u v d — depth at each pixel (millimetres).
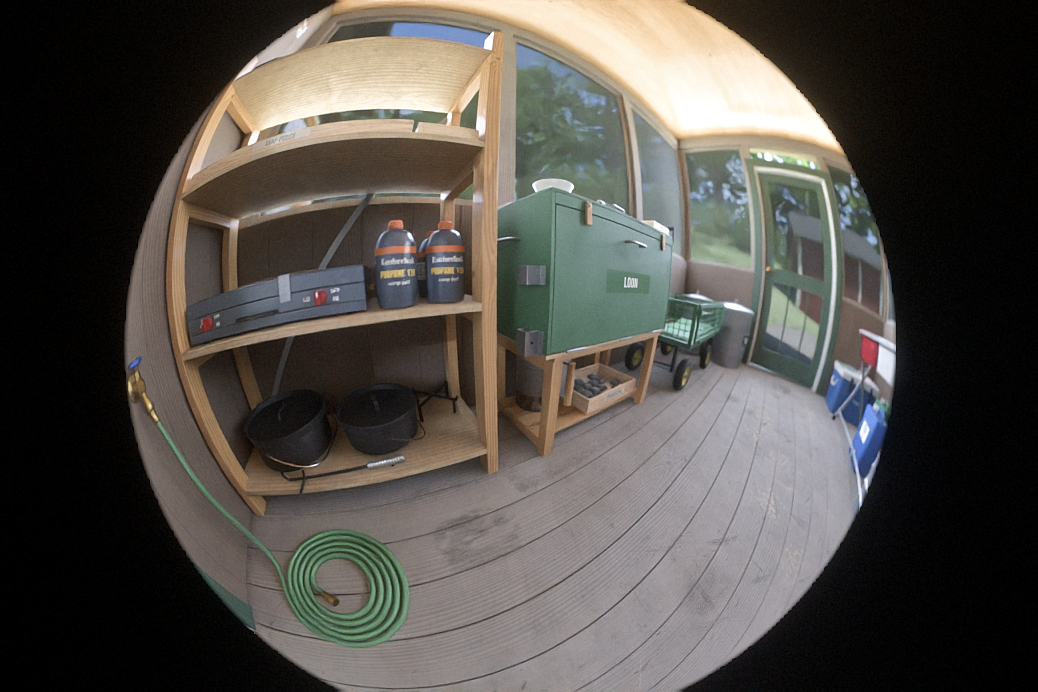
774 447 558
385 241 421
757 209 1096
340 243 640
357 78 275
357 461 553
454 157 464
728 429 787
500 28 460
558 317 621
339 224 615
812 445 409
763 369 1393
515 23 441
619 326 780
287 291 330
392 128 322
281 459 384
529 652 170
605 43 524
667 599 226
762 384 1143
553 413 744
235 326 270
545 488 651
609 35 425
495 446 685
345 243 650
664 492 575
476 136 418
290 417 483
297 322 377
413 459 602
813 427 508
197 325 190
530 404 1023
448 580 348
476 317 579
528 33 533
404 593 281
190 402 166
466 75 403
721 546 299
